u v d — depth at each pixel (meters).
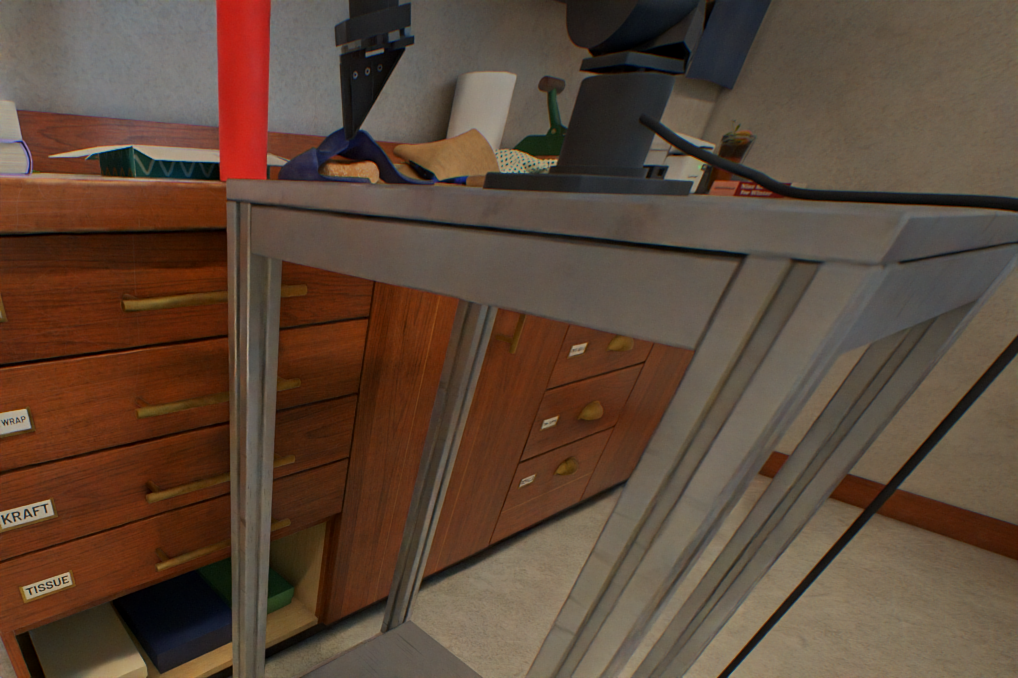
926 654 1.295
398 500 1.065
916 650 1.305
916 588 1.514
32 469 0.601
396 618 1.048
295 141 1.087
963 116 1.474
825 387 1.872
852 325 0.205
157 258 0.557
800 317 0.199
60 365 0.558
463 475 1.160
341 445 0.879
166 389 0.643
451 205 0.300
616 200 0.235
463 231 0.301
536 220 0.265
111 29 0.849
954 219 0.207
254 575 0.719
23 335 0.524
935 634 1.356
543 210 0.261
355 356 0.791
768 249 0.201
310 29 1.011
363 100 0.638
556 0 1.274
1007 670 1.259
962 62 1.448
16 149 0.510
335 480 0.918
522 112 1.402
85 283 0.531
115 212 0.496
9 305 0.503
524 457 1.281
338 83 1.094
